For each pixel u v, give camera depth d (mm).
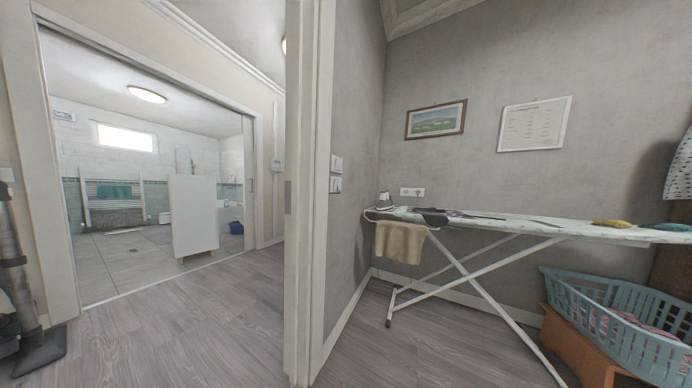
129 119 2293
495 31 805
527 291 820
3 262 545
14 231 557
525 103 762
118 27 815
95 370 563
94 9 753
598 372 507
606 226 515
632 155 639
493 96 827
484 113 849
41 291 704
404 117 1046
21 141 636
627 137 641
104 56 838
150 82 1512
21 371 539
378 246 693
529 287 815
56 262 722
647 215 633
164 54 964
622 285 649
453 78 903
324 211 506
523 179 796
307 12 404
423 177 1018
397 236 657
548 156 749
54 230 712
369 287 1091
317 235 482
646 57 608
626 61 629
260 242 1691
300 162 456
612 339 476
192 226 1351
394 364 612
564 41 701
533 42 745
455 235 956
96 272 1170
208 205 1425
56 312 733
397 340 711
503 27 790
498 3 792
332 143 534
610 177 669
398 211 746
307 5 402
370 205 1069
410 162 1049
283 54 1248
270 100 1653
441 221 605
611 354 481
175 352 631
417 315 857
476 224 567
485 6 816
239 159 3012
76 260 1338
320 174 466
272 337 707
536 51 743
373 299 972
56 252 720
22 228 658
